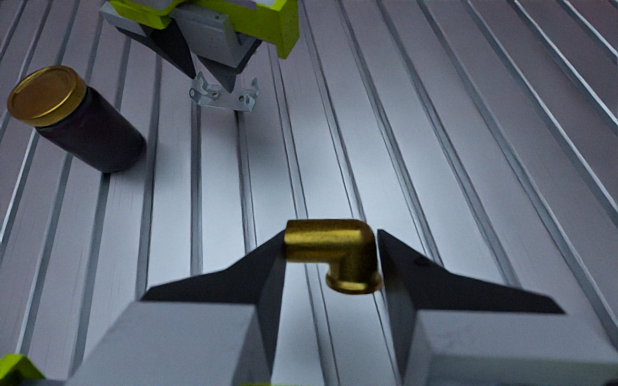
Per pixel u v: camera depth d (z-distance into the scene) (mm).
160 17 163
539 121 243
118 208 255
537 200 220
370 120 264
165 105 302
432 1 324
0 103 335
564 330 62
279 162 256
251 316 71
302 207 248
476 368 60
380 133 257
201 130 282
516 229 208
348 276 116
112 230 246
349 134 260
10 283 236
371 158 247
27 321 222
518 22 295
